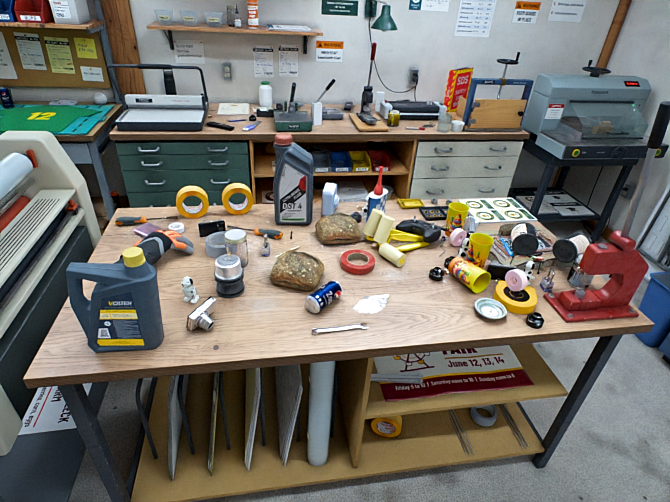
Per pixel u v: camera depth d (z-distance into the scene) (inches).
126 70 115.31
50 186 63.33
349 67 124.93
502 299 52.97
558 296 55.10
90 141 96.99
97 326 42.22
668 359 94.28
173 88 115.89
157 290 42.17
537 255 60.01
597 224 133.46
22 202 61.70
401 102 119.84
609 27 130.97
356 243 64.40
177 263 57.66
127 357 43.53
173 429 57.66
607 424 80.40
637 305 111.52
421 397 61.40
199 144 102.19
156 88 119.56
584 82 113.85
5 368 45.09
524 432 72.29
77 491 65.24
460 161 116.40
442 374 65.10
